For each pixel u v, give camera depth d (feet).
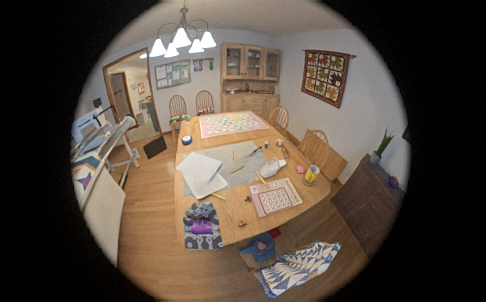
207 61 6.509
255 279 2.179
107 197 1.979
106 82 3.705
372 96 2.330
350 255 2.004
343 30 1.927
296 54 5.485
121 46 2.666
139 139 8.170
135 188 4.471
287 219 1.747
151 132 9.068
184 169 2.587
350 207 3.138
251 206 1.979
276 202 2.015
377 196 1.949
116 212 2.207
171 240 3.014
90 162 1.496
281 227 2.483
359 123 3.374
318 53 3.916
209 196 2.106
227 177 2.484
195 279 2.019
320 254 0.963
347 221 3.212
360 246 2.096
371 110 2.589
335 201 3.983
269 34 5.925
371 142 2.908
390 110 1.706
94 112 1.914
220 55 6.270
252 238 2.294
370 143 2.967
